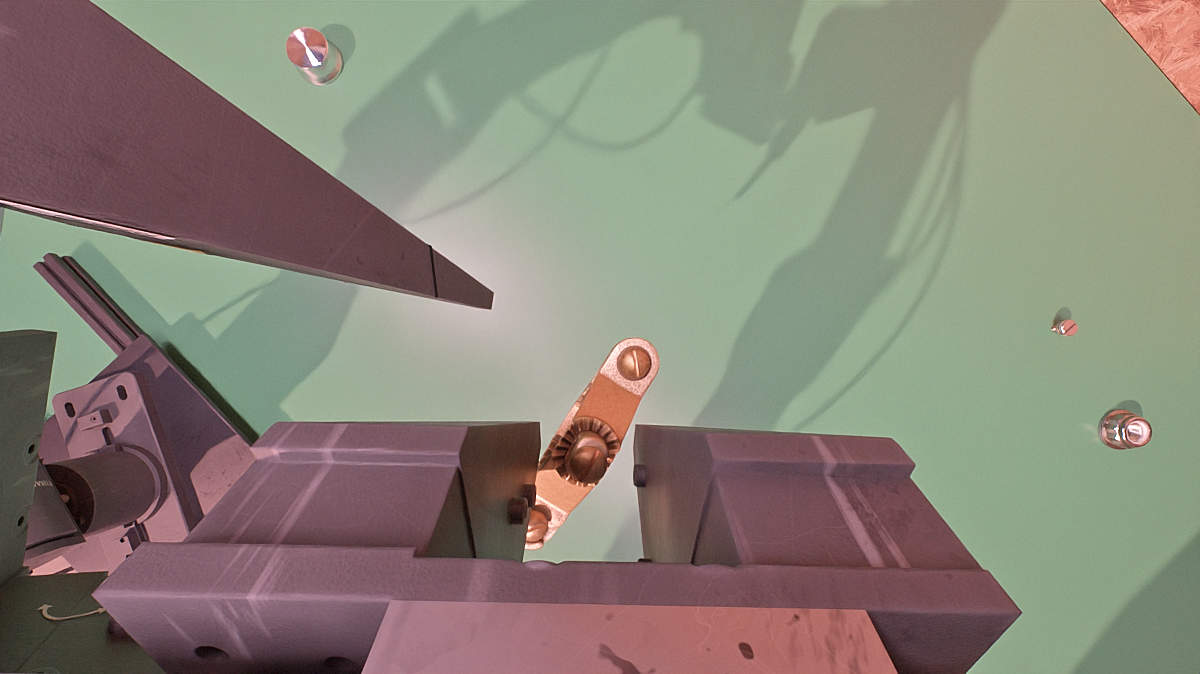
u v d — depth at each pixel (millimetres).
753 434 59
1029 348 453
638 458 135
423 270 102
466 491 59
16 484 94
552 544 442
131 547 389
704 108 443
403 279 97
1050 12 451
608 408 144
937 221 449
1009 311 452
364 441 56
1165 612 458
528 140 439
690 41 442
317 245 79
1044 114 451
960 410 451
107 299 424
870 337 449
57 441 404
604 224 441
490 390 440
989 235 451
